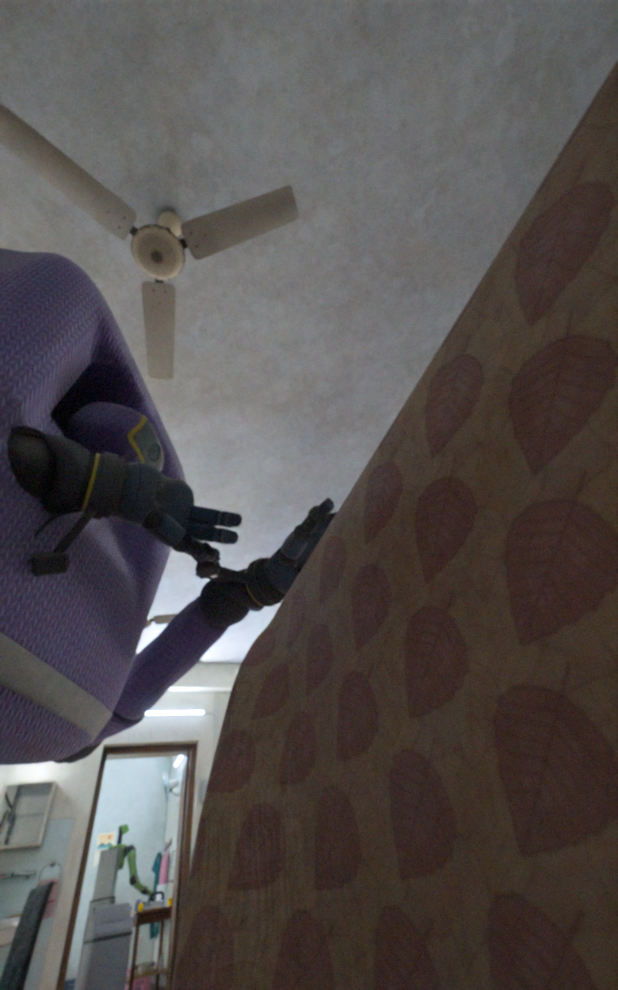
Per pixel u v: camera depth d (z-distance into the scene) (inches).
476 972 5.06
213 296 91.82
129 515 16.17
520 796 4.98
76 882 154.37
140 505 16.28
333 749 8.87
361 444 128.08
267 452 125.00
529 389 6.08
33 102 67.19
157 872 256.37
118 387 21.49
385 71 70.52
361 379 111.95
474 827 5.46
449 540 7.03
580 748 4.50
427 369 8.68
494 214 88.33
